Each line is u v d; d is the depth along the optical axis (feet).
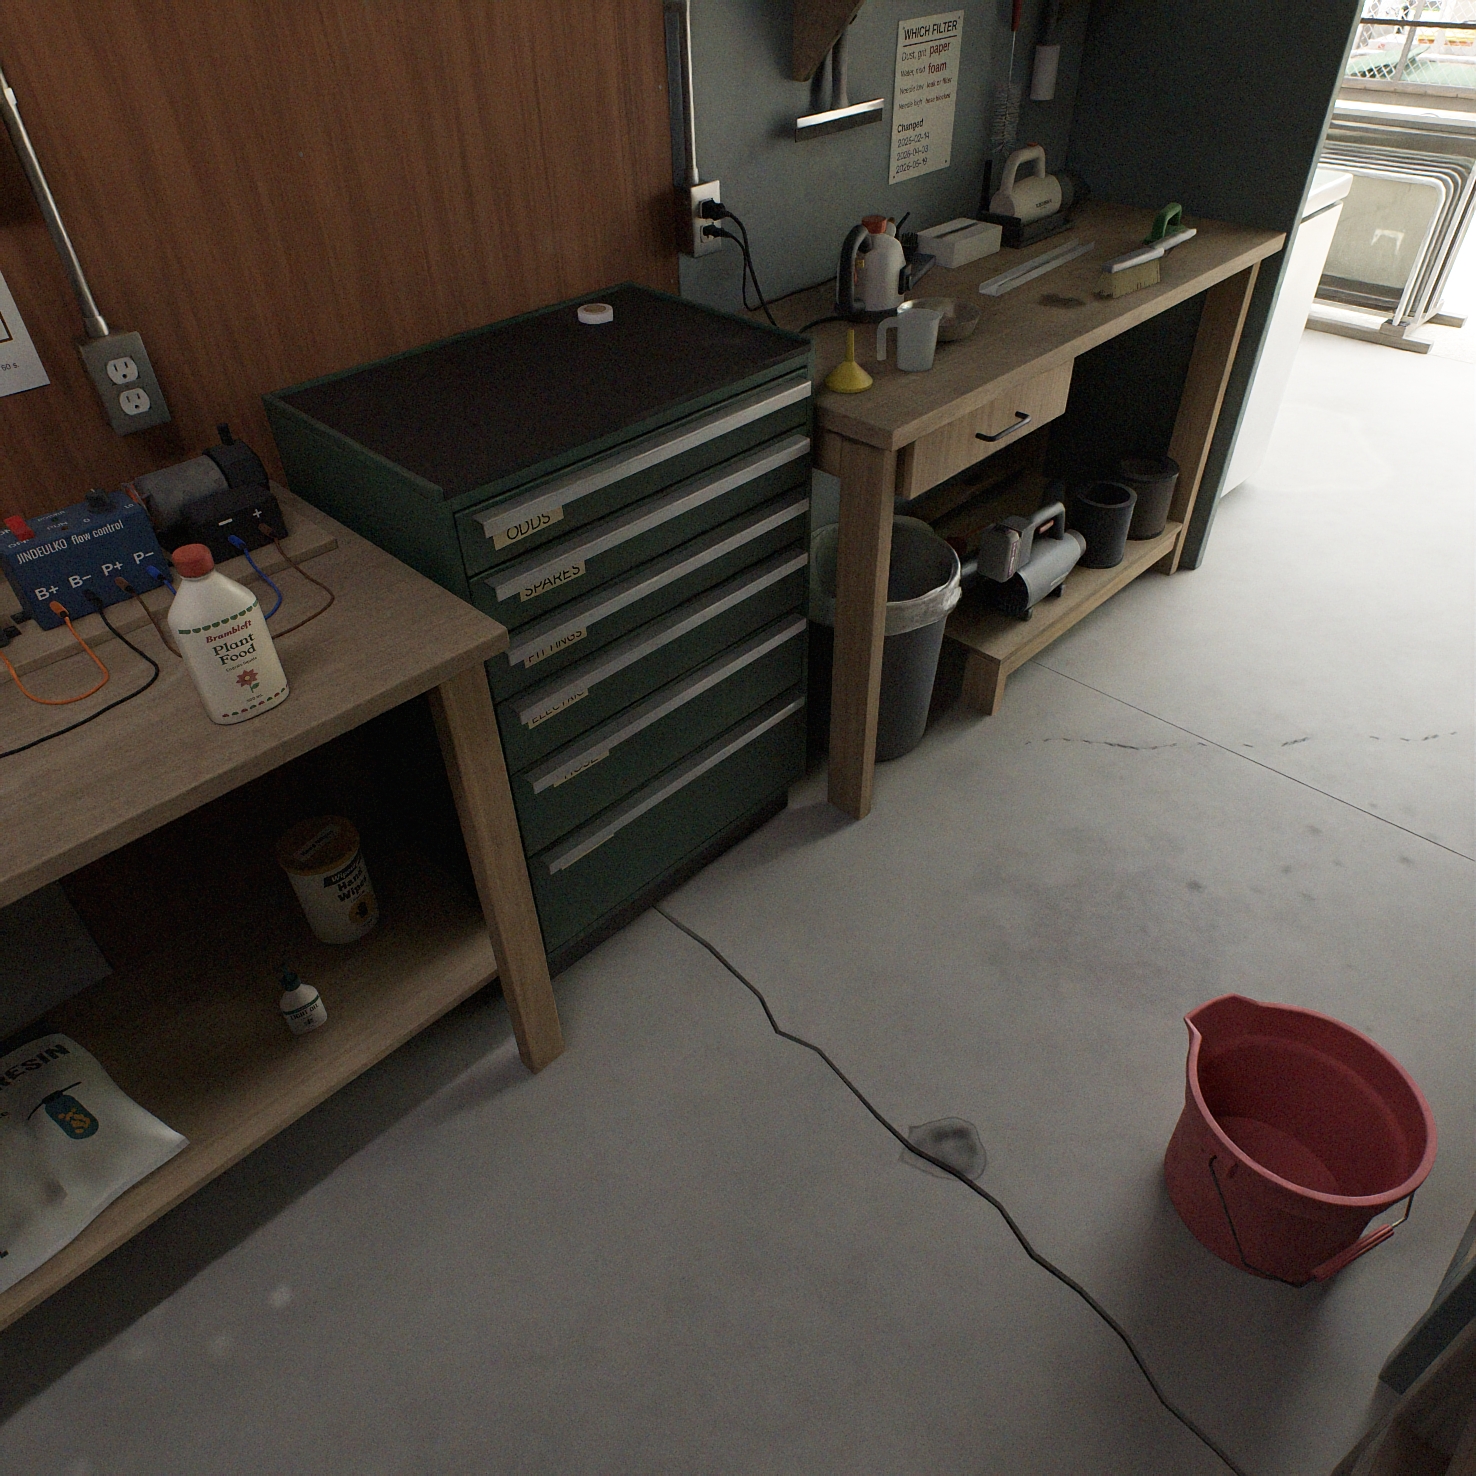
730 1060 5.911
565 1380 4.703
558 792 5.495
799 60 6.324
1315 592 9.410
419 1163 5.489
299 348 5.023
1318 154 7.670
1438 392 12.626
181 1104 4.889
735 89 6.161
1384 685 8.373
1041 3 7.757
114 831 3.350
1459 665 8.551
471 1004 6.235
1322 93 7.424
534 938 5.324
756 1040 6.006
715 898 6.822
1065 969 6.340
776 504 5.730
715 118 6.147
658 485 5.053
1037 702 8.301
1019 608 8.041
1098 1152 5.460
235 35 4.318
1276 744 7.861
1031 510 9.570
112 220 4.289
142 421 4.531
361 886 5.471
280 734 3.661
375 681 3.884
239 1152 4.711
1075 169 8.812
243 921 5.716
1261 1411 4.565
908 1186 5.340
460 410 4.840
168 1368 4.783
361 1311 4.944
